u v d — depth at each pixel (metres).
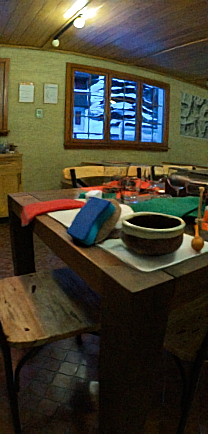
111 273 0.415
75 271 0.530
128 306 0.371
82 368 1.093
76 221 0.559
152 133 4.772
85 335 1.331
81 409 0.861
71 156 4.063
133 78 4.266
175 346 0.647
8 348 0.632
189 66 3.965
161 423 0.786
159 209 0.691
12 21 2.347
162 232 0.430
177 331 0.710
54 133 3.820
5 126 3.382
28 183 3.804
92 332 0.790
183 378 0.634
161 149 4.966
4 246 2.526
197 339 0.669
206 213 0.827
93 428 0.771
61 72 3.607
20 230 1.081
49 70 3.504
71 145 3.987
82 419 0.811
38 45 3.211
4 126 3.375
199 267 0.438
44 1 1.978
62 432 0.741
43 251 2.449
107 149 4.372
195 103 5.213
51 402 0.884
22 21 2.384
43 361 1.120
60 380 1.011
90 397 0.926
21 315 0.765
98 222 0.537
